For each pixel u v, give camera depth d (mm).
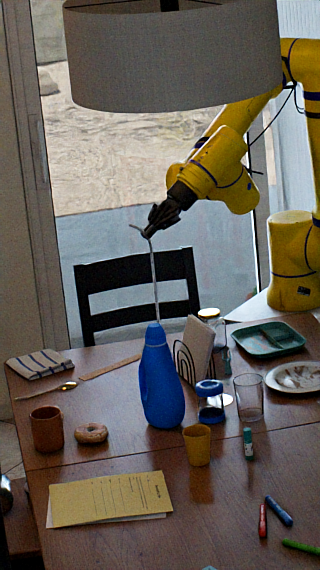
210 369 3973
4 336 5578
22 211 5496
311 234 4518
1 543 2615
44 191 5518
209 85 3191
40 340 5610
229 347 4211
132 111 3213
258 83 3262
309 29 5444
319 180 4419
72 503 3362
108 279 4573
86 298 4538
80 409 3886
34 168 5489
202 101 3194
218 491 3367
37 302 5581
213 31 3173
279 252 4572
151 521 3256
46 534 3236
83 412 3866
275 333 4273
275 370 3975
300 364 3999
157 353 3682
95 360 4208
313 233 4513
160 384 3688
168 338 4322
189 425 3731
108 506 3325
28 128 5459
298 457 3496
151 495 3369
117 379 4061
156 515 3279
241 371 4036
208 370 4064
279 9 5470
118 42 3187
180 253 4606
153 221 3858
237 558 3062
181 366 4011
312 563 3011
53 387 4045
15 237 5510
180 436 3673
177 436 3674
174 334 4348
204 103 3196
